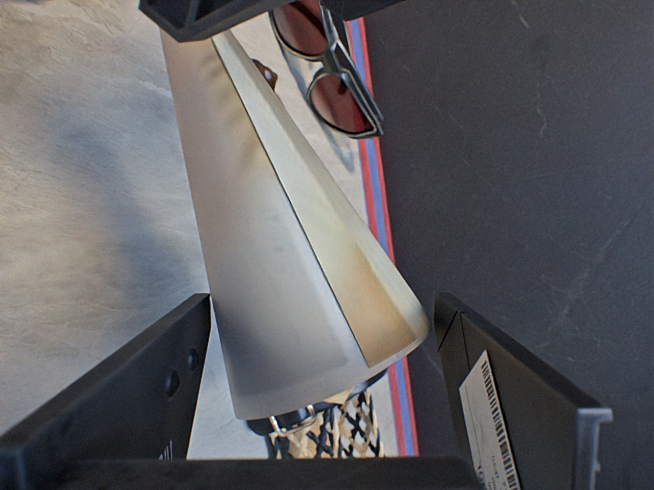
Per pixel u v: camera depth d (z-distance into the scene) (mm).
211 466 53
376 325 104
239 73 105
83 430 59
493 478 82
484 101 409
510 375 76
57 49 172
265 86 109
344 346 101
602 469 402
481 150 416
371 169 441
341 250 105
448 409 465
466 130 421
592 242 382
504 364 78
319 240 103
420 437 485
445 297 120
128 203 195
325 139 360
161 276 207
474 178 423
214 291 116
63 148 171
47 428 51
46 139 166
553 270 400
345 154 390
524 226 407
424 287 461
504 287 422
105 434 65
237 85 104
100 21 190
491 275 427
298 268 101
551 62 380
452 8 412
